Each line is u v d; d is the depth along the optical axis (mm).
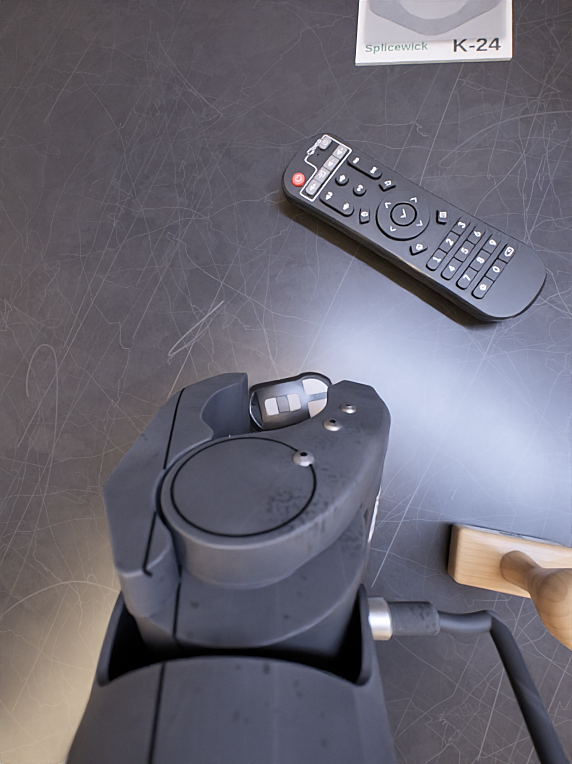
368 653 69
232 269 236
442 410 209
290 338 225
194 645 63
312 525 72
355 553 80
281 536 69
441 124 235
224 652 62
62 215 256
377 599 103
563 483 197
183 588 72
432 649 193
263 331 228
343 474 87
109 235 249
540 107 229
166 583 68
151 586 65
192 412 117
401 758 187
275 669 56
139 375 232
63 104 269
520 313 194
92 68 271
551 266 214
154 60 266
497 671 188
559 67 231
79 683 209
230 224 241
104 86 268
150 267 243
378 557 202
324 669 78
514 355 209
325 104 246
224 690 52
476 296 196
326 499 79
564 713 182
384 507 205
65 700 209
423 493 204
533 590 146
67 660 212
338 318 224
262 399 207
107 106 265
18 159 267
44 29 282
